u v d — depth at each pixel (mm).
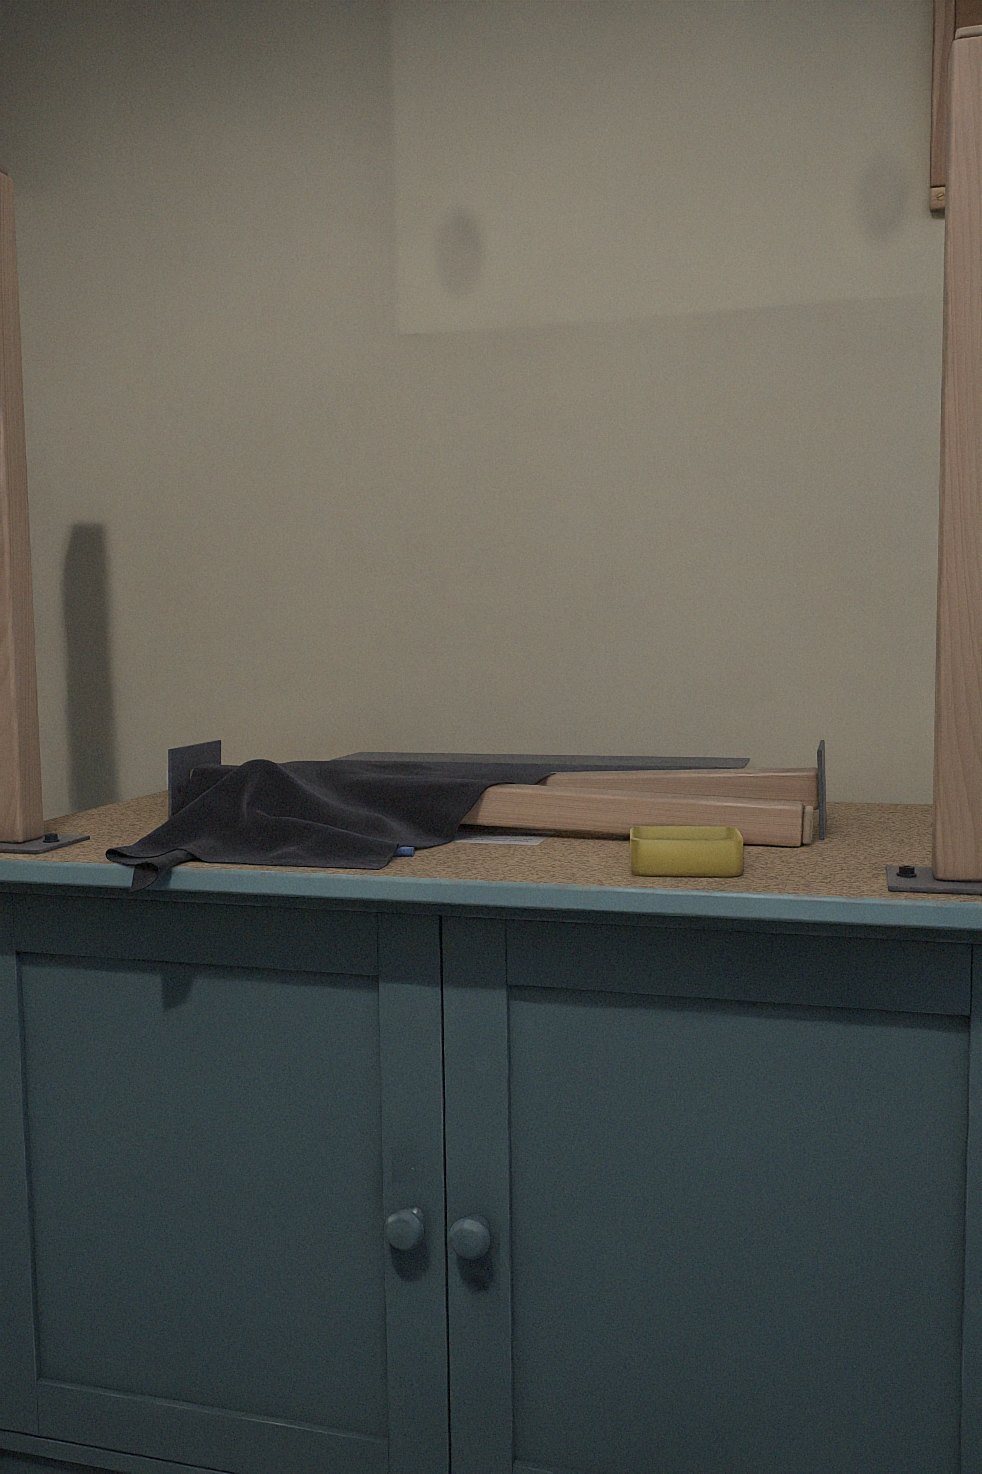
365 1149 1104
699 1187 1025
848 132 1306
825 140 1313
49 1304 1211
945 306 889
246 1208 1142
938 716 914
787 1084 997
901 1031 969
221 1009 1129
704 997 1001
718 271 1354
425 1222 1086
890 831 1171
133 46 1513
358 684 1512
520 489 1436
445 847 1117
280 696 1541
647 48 1353
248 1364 1157
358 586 1500
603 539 1415
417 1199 1086
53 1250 1204
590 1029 1037
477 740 1478
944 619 905
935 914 880
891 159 1297
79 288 1563
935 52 1261
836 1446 1014
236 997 1124
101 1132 1176
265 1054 1122
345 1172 1111
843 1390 1008
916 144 1290
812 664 1366
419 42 1419
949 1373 984
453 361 1443
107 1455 1199
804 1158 999
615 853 1077
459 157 1419
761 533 1368
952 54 870
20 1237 1203
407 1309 1098
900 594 1335
